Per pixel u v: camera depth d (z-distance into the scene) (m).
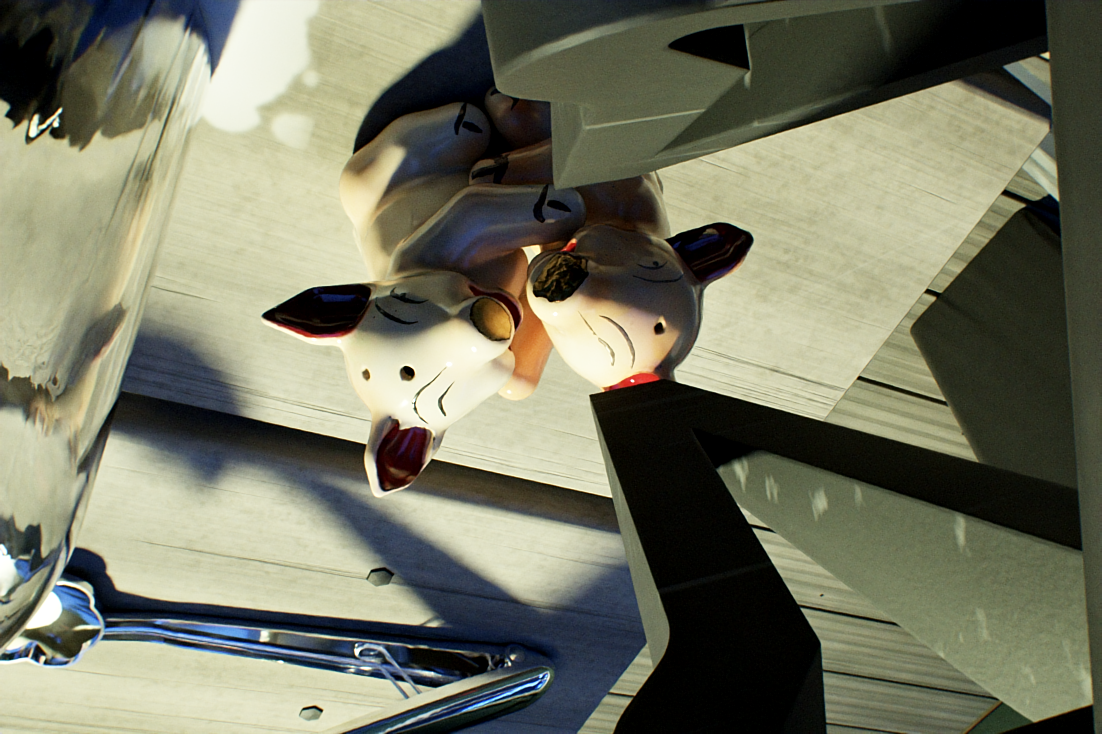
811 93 0.085
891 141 0.212
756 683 0.064
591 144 0.083
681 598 0.076
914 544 0.087
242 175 0.197
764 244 0.225
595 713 1.711
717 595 0.075
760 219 0.220
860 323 0.243
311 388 0.233
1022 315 1.092
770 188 0.215
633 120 0.073
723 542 0.083
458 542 0.273
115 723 0.303
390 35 0.184
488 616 0.295
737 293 0.232
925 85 0.084
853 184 0.218
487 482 0.272
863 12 0.079
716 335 0.239
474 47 0.187
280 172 0.198
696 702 0.063
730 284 0.230
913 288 0.239
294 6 0.176
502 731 0.335
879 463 0.093
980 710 1.886
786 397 0.256
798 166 0.213
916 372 1.303
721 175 0.212
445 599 0.287
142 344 0.219
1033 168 0.726
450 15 0.183
